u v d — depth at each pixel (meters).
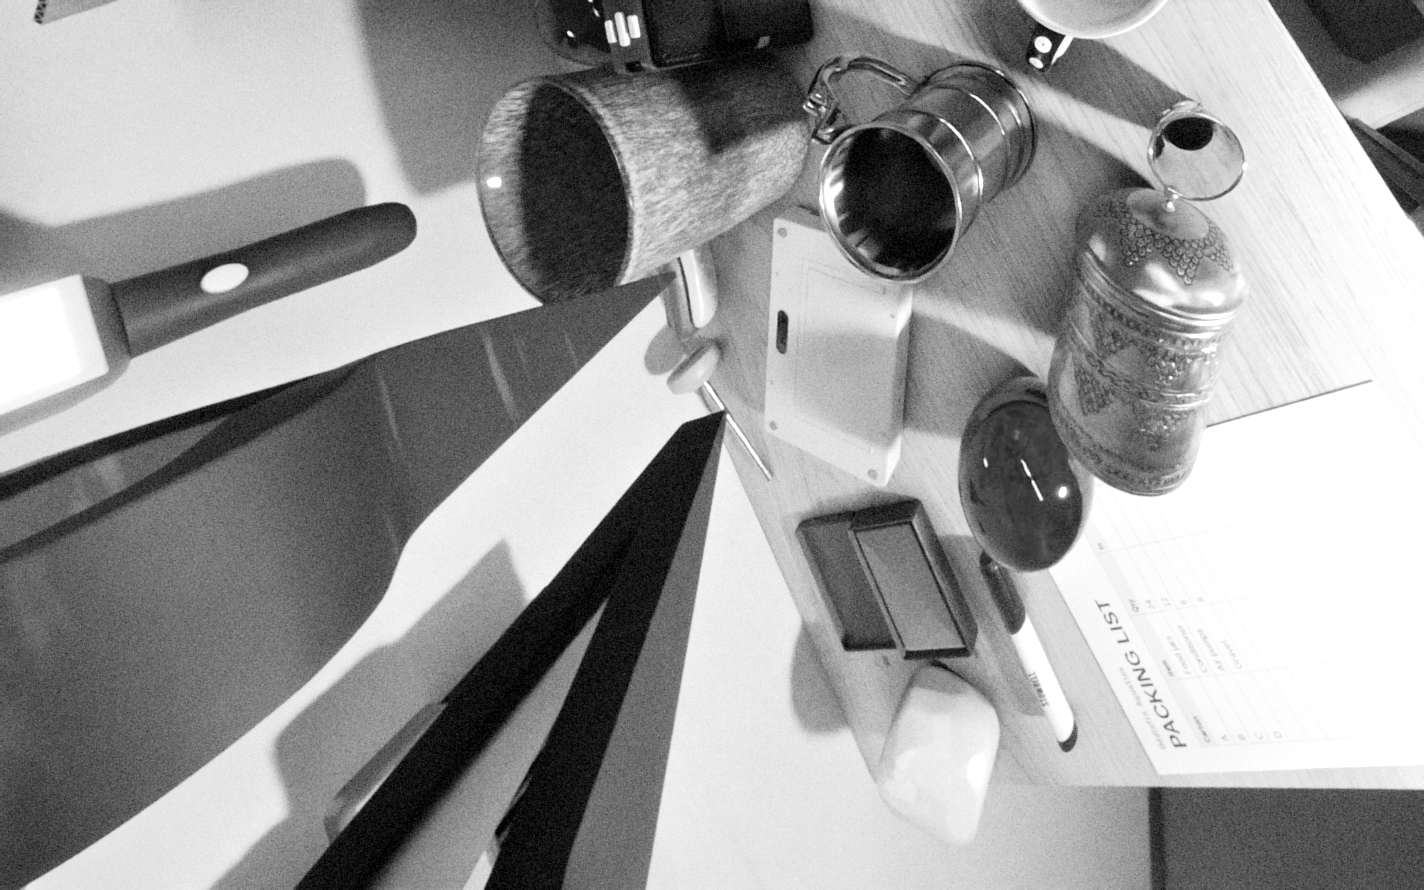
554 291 0.295
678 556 0.080
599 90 0.279
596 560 0.082
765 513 0.439
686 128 0.299
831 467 0.411
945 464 0.373
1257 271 0.293
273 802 0.234
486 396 0.059
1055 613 0.351
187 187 0.296
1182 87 0.300
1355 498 0.282
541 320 0.069
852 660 0.416
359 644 0.270
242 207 0.309
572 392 0.388
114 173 0.280
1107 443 0.237
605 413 0.398
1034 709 0.361
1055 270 0.335
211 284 0.244
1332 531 0.287
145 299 0.231
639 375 0.428
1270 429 0.295
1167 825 0.599
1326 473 0.286
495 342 0.062
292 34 0.362
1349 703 0.290
